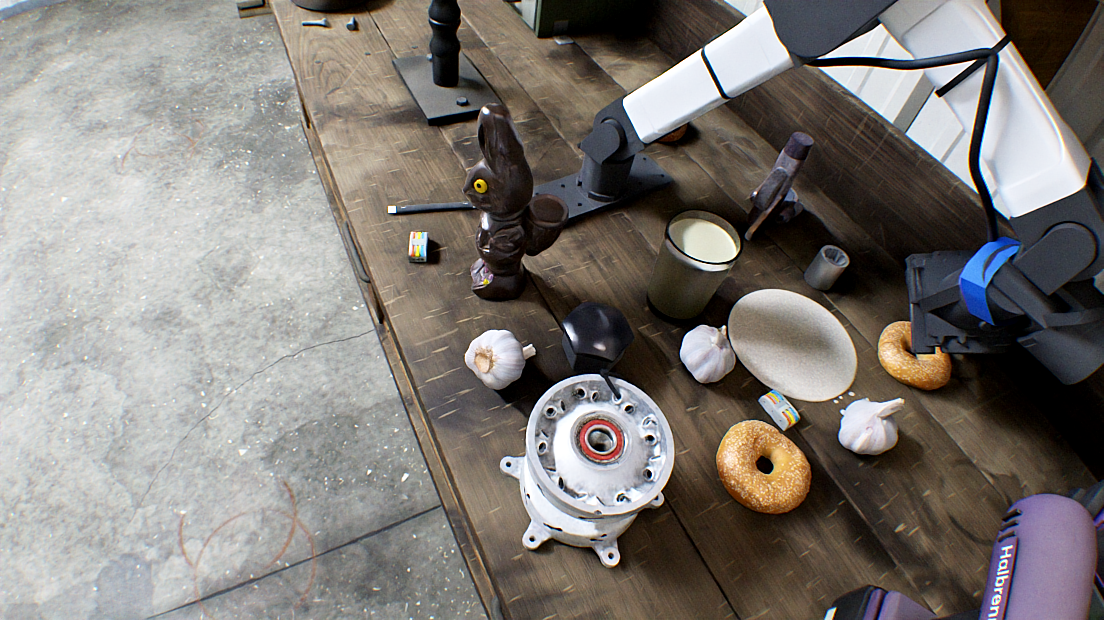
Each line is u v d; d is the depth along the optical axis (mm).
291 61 877
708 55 506
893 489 514
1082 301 367
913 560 470
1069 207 338
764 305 645
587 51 992
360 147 750
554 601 426
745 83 494
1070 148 337
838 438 545
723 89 513
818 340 620
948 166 657
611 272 655
